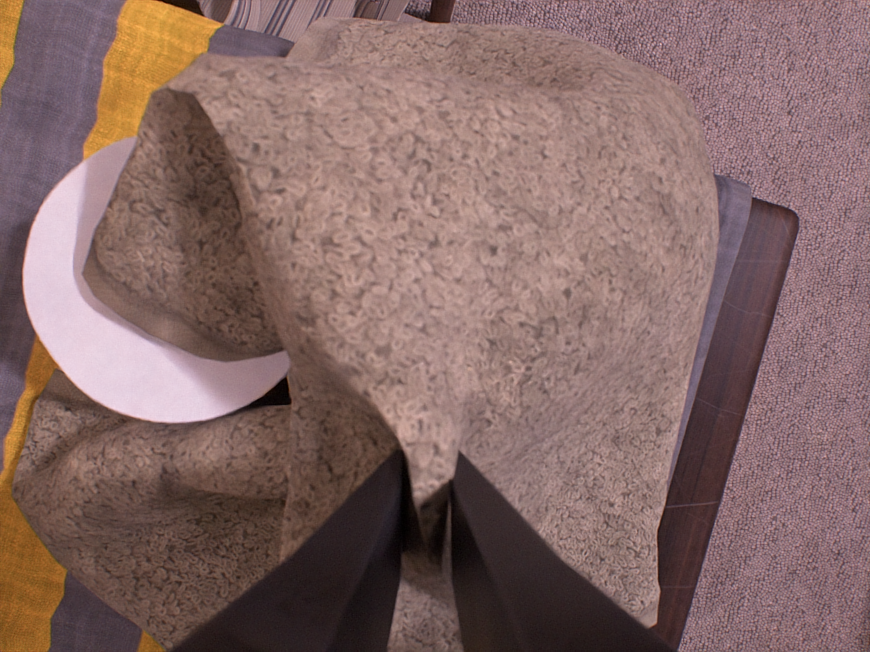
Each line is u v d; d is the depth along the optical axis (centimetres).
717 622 81.6
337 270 10.6
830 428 81.8
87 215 15.4
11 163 20.0
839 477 82.1
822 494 82.0
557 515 19.0
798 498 81.8
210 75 11.1
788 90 79.8
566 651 7.1
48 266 15.4
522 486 17.0
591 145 13.7
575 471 18.6
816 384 81.4
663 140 15.4
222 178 12.9
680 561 22.3
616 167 13.9
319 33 18.2
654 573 20.5
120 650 20.8
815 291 81.0
